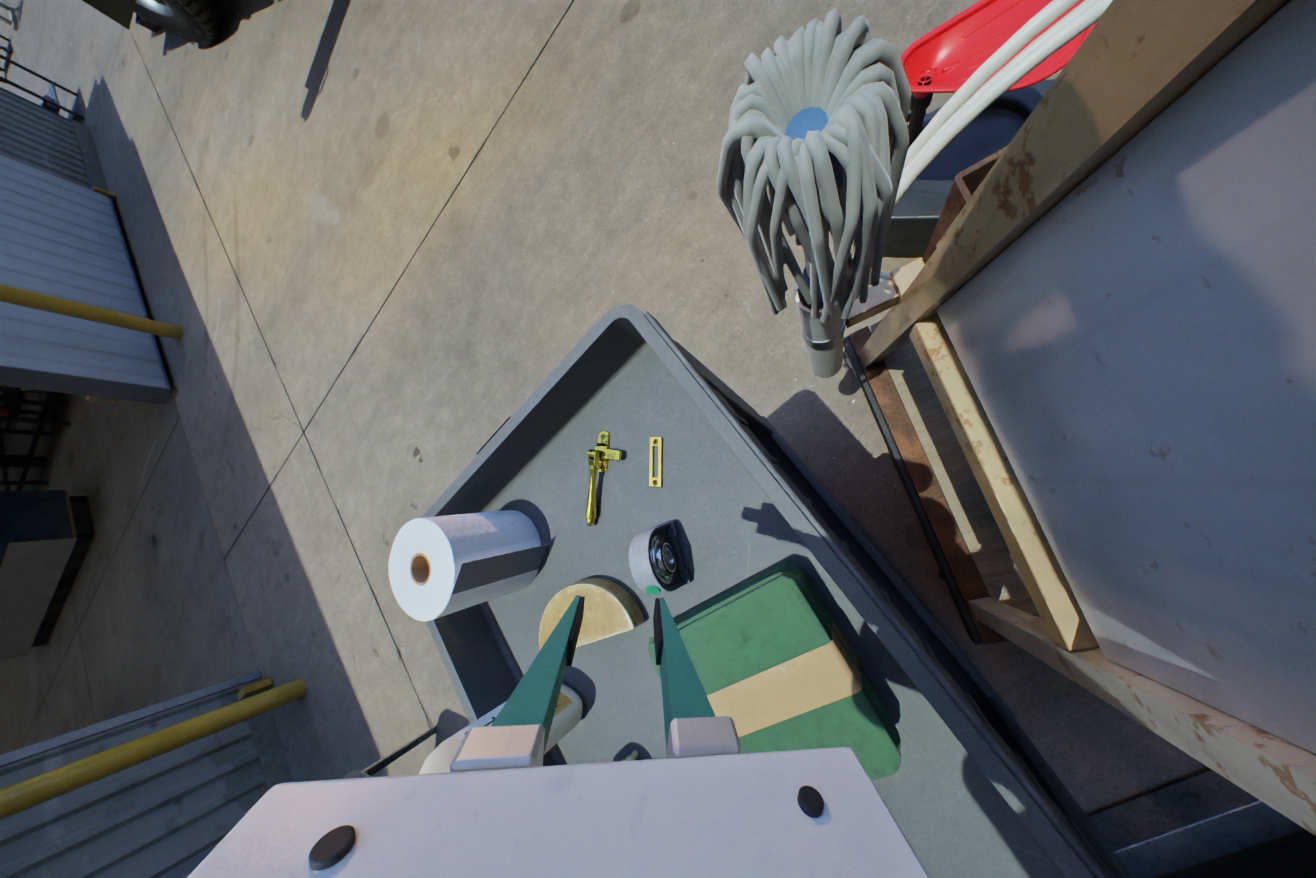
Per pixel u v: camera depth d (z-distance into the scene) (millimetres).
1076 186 205
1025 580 441
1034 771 605
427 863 65
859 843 78
